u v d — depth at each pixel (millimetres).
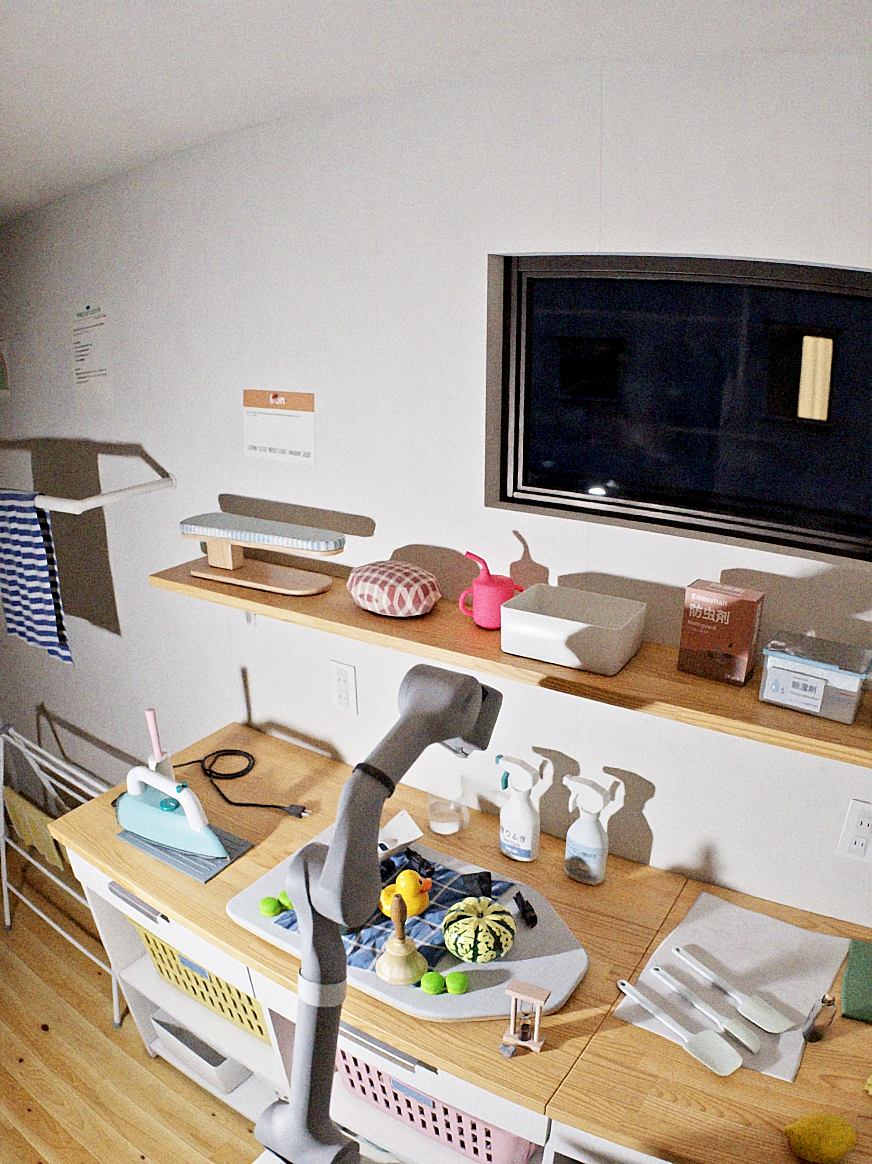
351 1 773
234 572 1629
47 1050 1828
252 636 1860
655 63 980
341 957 735
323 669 1768
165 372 1731
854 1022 1077
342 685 1741
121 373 1818
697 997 1150
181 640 2021
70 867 2637
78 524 2126
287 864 1424
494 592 1338
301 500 1635
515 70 1089
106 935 1699
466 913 1194
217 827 1564
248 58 951
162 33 794
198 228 1539
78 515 2112
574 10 812
